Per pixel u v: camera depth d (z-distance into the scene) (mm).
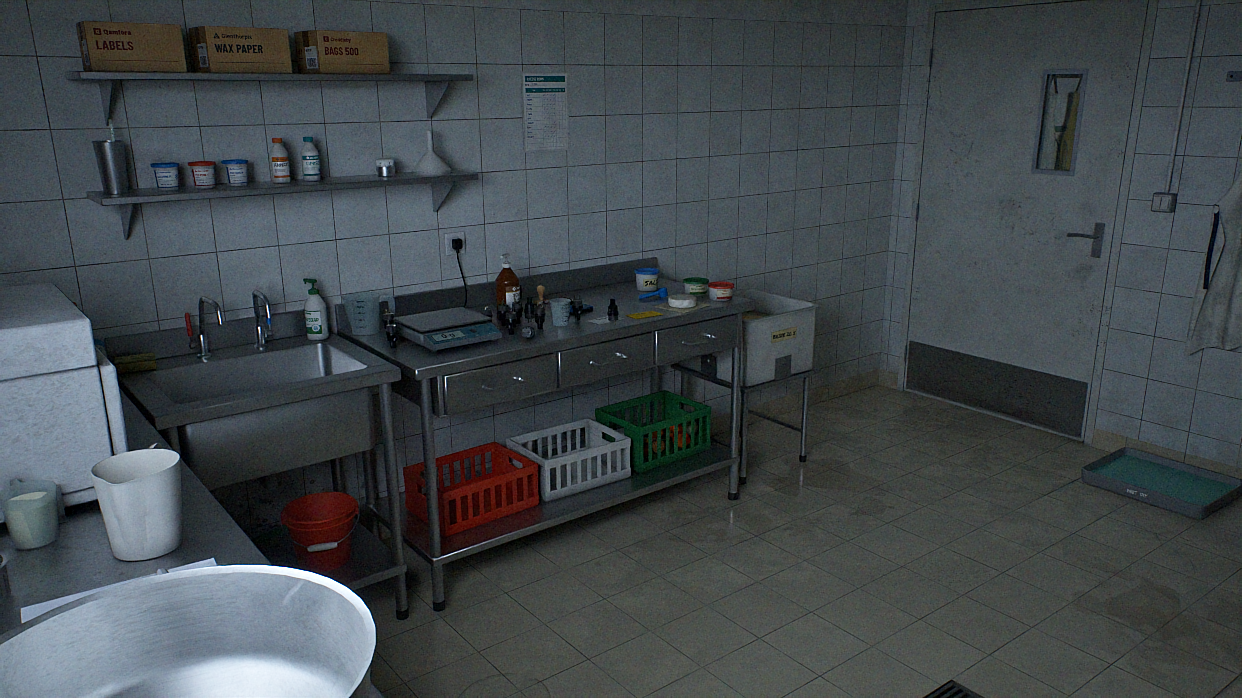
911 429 4813
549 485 3523
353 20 3190
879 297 5351
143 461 1823
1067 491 4087
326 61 2963
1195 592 3294
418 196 3470
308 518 3167
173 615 754
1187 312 4135
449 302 3619
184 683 759
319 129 3196
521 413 3971
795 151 4664
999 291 4815
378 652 2961
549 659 2916
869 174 5058
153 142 2898
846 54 4741
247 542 1809
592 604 3218
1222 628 3083
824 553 3556
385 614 3170
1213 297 4017
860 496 4041
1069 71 4352
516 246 3778
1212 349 4083
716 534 3707
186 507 1962
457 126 3507
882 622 3106
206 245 3054
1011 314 4785
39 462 1881
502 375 3104
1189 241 4080
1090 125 4321
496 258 3732
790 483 4173
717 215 4429
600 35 3811
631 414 4092
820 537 3680
